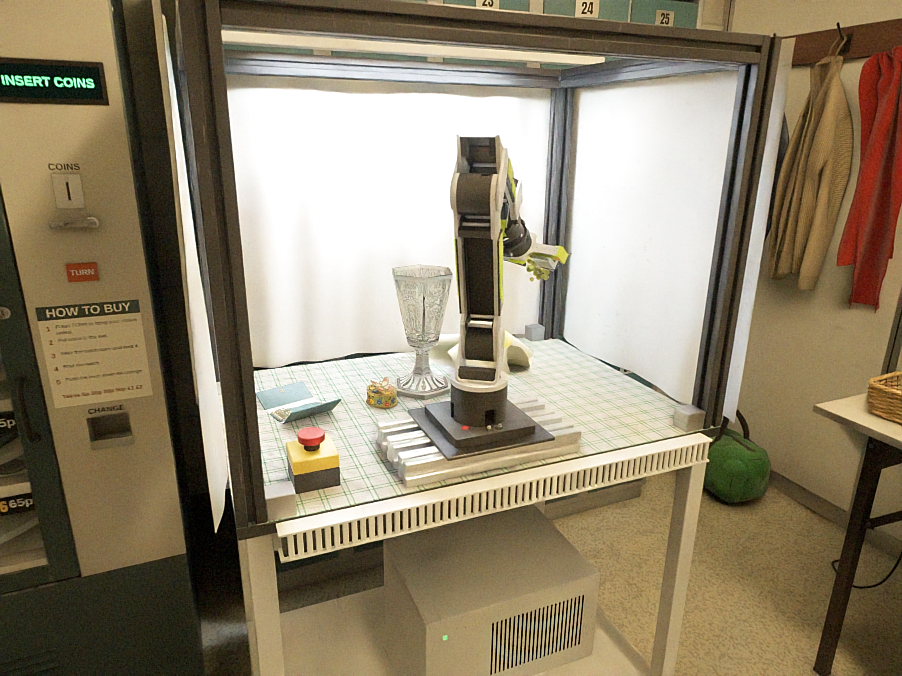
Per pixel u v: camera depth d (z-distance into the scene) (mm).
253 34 1066
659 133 1239
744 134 981
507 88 1440
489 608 1261
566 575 1350
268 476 961
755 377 2579
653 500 2458
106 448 1254
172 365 2031
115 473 1276
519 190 1096
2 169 1056
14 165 1061
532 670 1365
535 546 1444
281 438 1081
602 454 1045
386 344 1513
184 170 873
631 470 1045
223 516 2253
